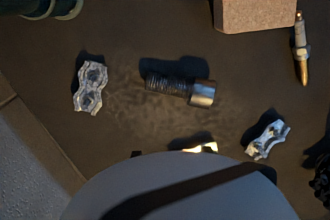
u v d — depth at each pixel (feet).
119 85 0.845
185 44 0.808
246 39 0.818
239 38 0.815
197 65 0.839
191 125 0.928
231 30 0.702
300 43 0.793
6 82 1.363
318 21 0.813
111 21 0.763
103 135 0.915
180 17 0.774
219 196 0.194
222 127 0.942
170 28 0.785
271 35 0.819
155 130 0.924
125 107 0.878
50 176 1.385
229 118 0.929
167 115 0.904
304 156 1.028
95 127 0.900
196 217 0.171
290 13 0.697
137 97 0.867
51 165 1.435
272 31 0.814
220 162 0.245
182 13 0.770
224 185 0.208
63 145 0.918
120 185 0.219
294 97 0.916
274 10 0.690
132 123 0.905
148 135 0.930
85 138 0.914
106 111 0.879
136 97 0.867
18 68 0.796
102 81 0.798
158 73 0.839
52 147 1.519
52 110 0.861
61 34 0.766
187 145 0.961
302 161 1.038
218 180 0.176
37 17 0.529
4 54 0.776
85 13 0.748
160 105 0.886
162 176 0.217
